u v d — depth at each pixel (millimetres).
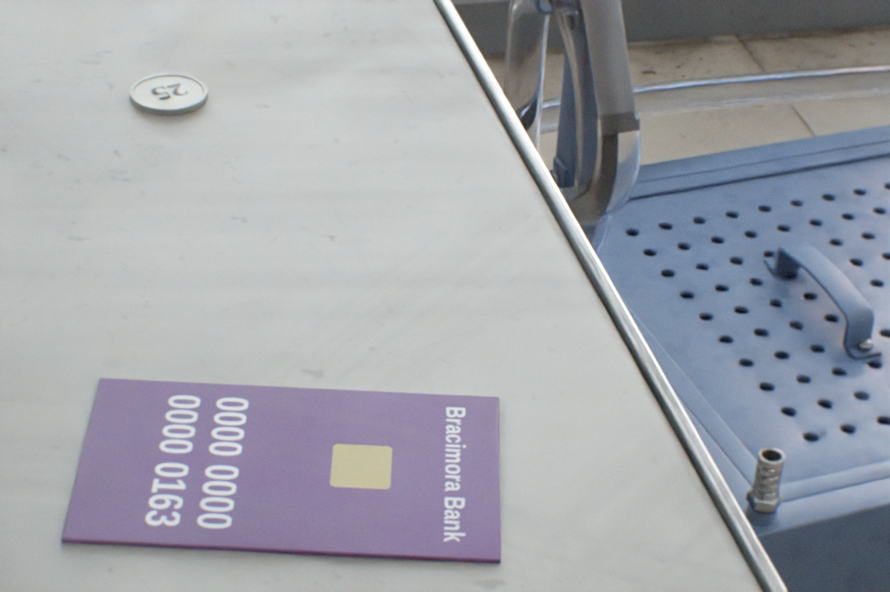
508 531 433
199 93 575
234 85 583
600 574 424
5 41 598
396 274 509
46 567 417
